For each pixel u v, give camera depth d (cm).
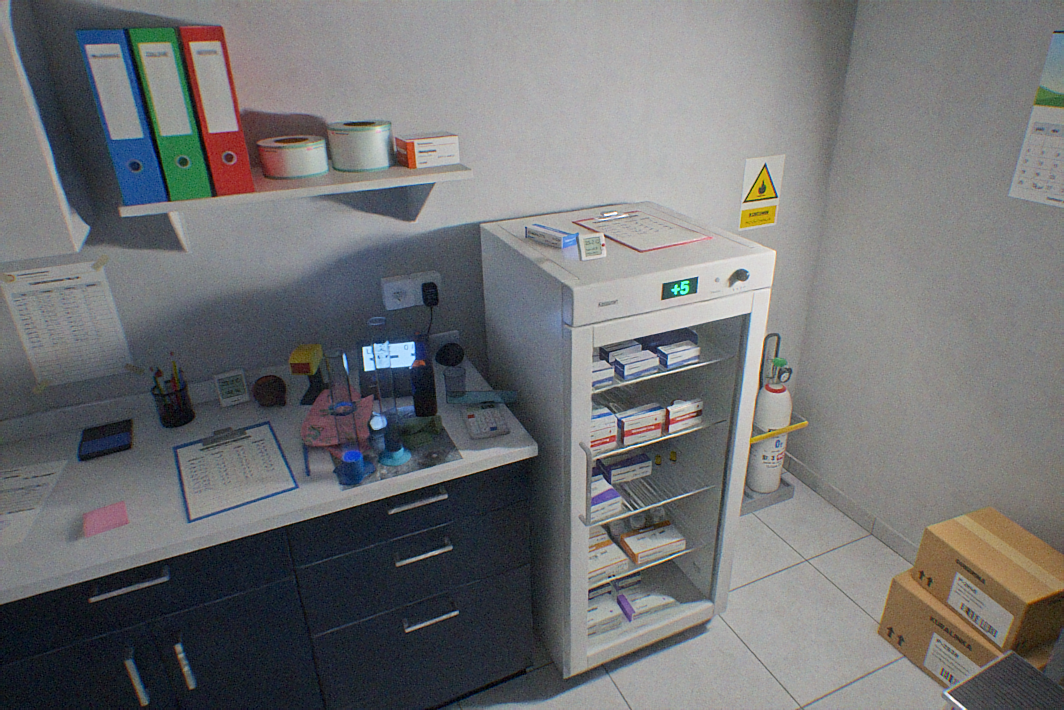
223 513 144.0
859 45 228.7
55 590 133.7
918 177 218.7
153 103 131.9
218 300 179.3
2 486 153.9
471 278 207.0
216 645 154.1
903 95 217.8
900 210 226.9
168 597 144.4
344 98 172.8
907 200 223.8
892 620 216.3
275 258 181.1
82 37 123.7
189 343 180.5
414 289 196.2
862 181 238.2
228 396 183.0
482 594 182.2
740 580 245.0
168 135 135.0
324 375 197.7
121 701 149.6
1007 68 188.2
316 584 158.9
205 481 153.4
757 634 223.7
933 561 203.3
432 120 183.9
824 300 264.7
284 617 158.8
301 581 156.8
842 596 237.5
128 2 147.6
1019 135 188.7
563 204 210.1
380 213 187.9
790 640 221.3
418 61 176.6
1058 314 188.7
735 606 234.4
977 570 189.5
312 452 163.7
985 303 206.8
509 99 190.4
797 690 205.0
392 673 179.9
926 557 205.5
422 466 157.6
